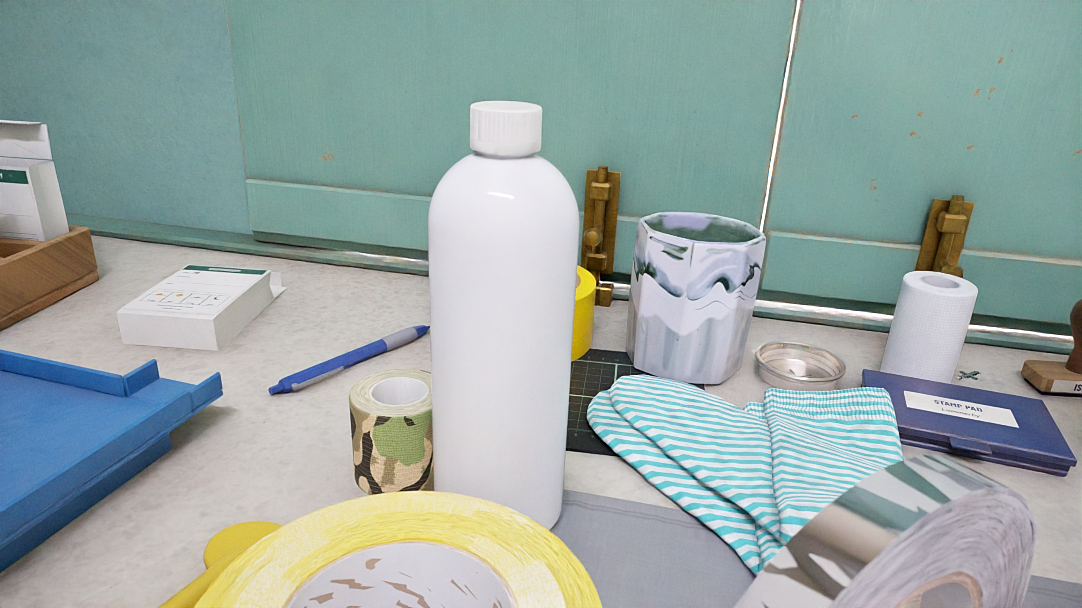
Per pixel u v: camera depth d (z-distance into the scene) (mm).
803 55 538
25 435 382
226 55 685
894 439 417
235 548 326
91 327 551
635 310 508
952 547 185
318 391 476
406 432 361
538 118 288
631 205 610
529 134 286
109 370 492
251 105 659
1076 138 518
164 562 332
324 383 485
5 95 760
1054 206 537
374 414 359
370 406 365
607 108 586
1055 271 545
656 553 347
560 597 254
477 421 312
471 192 282
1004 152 531
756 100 557
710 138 575
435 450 339
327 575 265
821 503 324
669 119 577
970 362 549
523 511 332
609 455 420
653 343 496
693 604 318
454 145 627
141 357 510
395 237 664
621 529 361
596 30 566
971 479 187
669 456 408
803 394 466
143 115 730
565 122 598
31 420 395
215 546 334
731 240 524
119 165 759
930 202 555
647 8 552
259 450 413
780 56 542
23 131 583
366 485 378
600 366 516
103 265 670
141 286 628
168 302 532
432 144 632
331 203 667
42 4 711
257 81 649
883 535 167
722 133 572
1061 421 475
